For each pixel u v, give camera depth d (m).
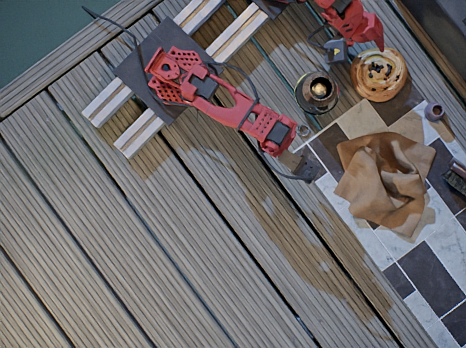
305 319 1.813
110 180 1.825
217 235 1.820
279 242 1.819
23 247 1.818
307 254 1.818
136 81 1.785
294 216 1.821
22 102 1.832
